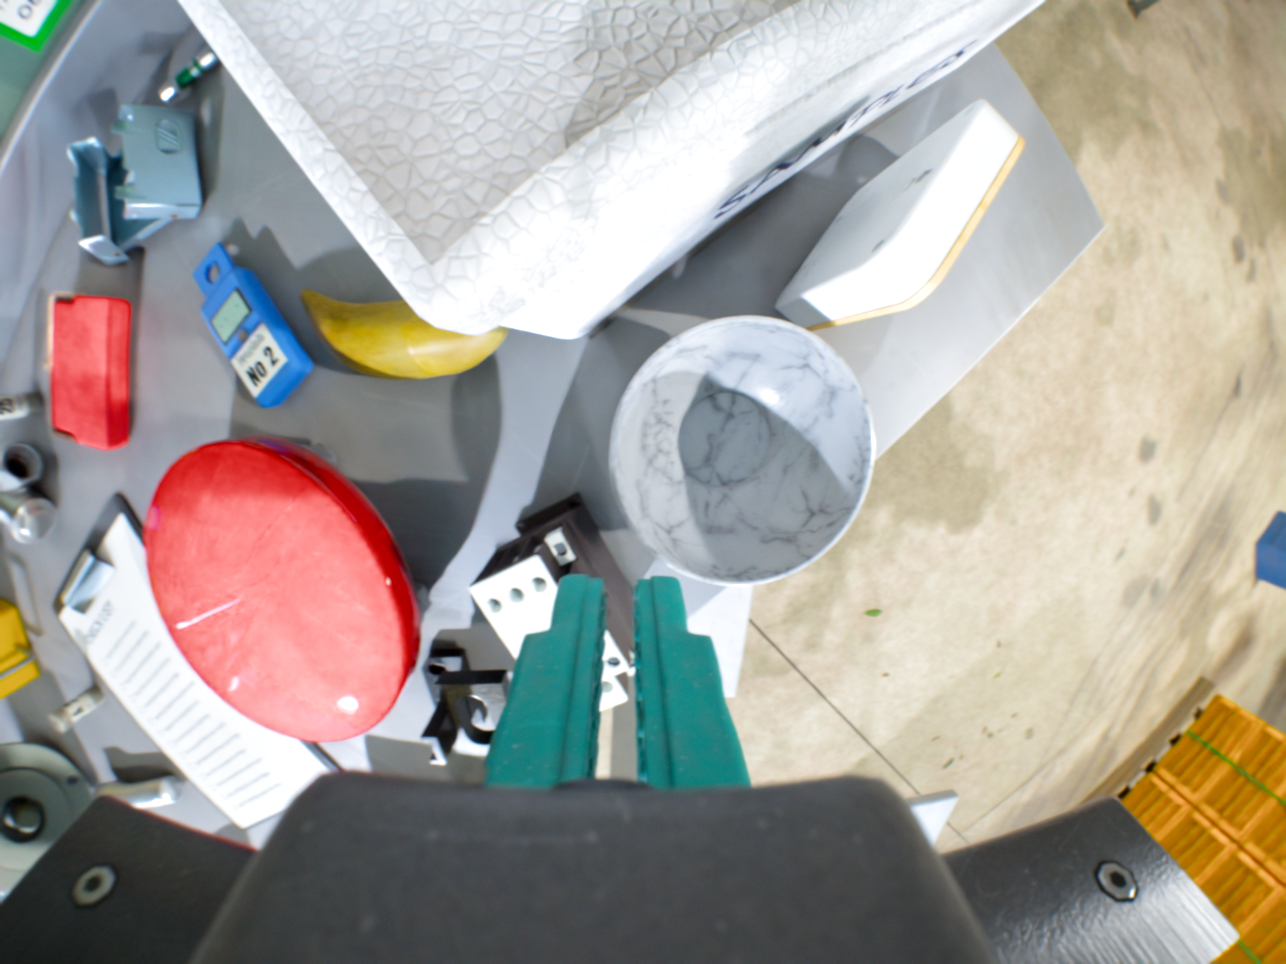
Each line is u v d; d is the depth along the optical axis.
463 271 0.077
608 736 1.364
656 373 0.229
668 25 0.068
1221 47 0.909
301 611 0.199
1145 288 1.149
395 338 0.205
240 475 0.189
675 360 0.231
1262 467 1.382
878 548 1.277
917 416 0.285
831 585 1.292
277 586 0.195
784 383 0.253
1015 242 0.261
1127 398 1.234
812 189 0.249
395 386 0.259
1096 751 1.658
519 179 0.073
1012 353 1.173
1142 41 0.926
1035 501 1.288
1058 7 0.908
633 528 0.220
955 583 1.328
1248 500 1.413
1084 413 1.233
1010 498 1.277
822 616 1.314
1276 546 1.368
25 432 0.233
